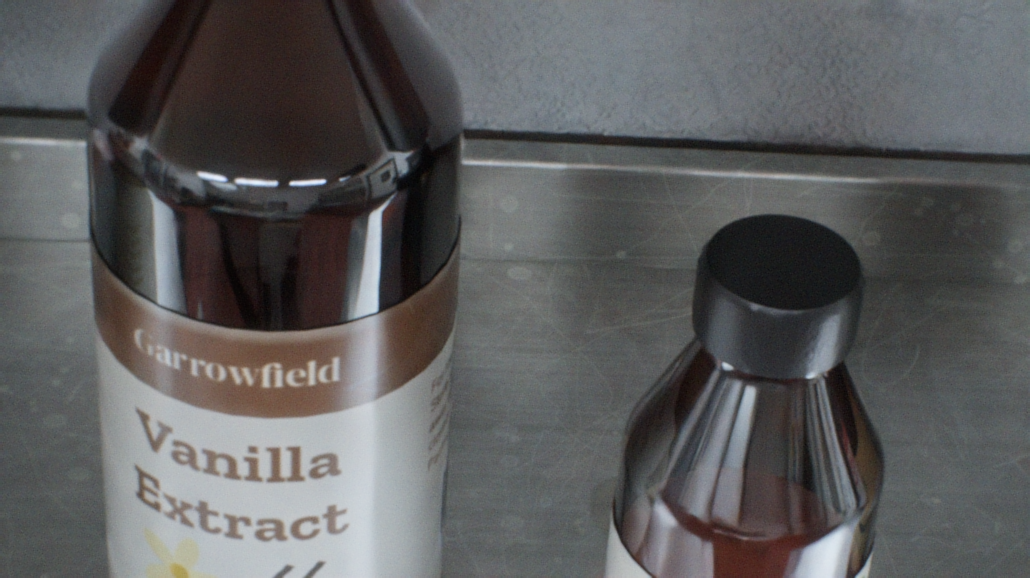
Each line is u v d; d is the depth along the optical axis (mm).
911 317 752
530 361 725
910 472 703
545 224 749
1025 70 744
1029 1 729
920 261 761
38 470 678
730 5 728
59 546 659
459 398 711
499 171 737
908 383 730
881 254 759
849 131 756
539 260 757
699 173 739
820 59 740
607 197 743
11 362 709
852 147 760
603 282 754
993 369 737
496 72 740
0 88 740
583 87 744
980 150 762
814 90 747
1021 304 760
